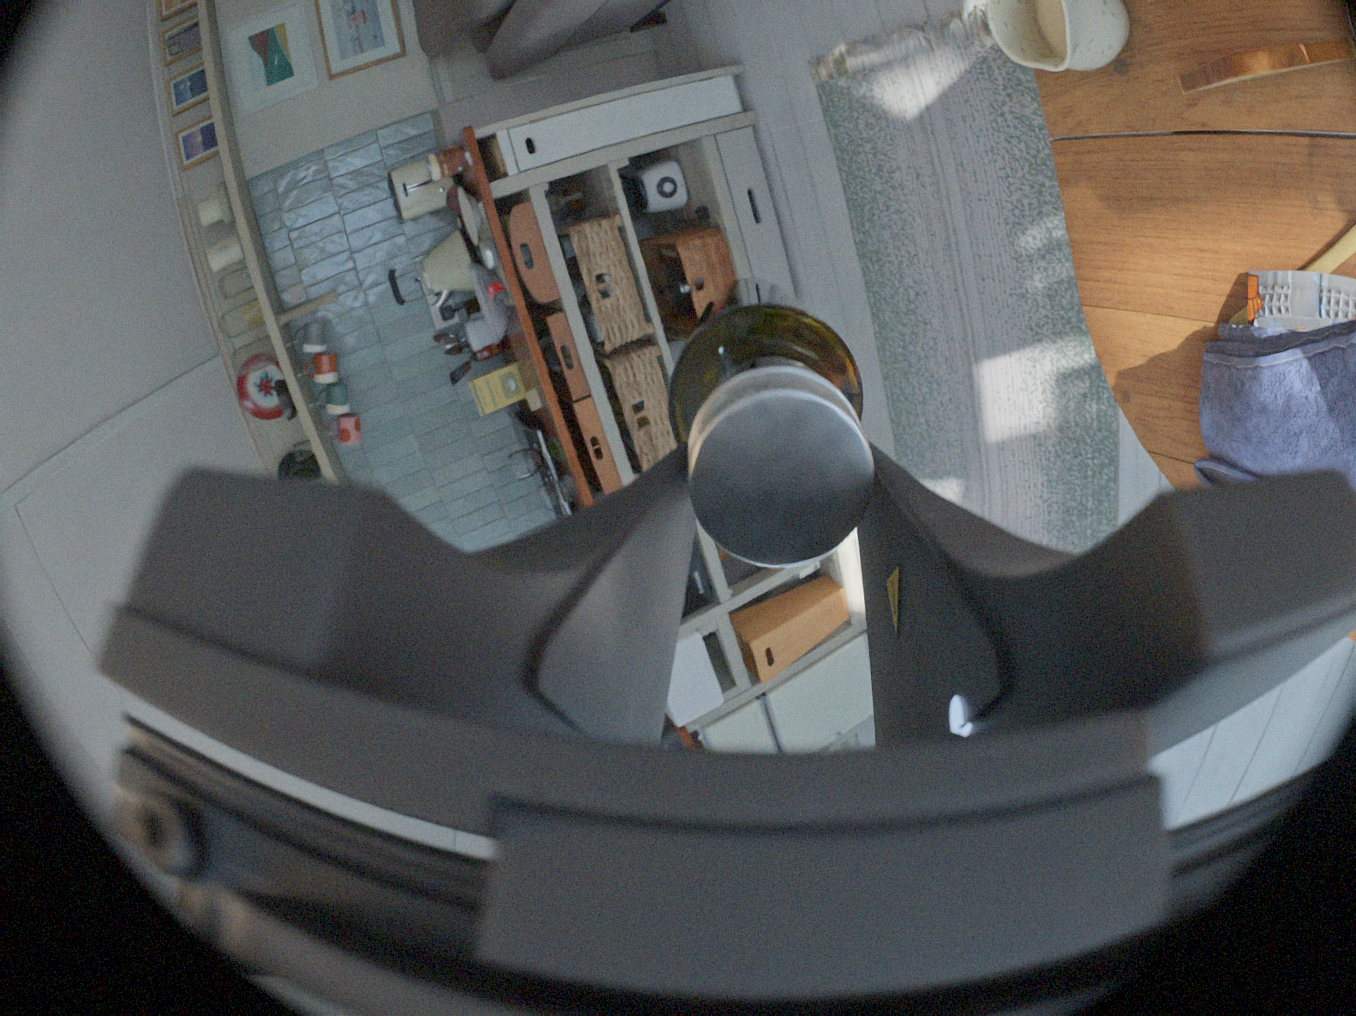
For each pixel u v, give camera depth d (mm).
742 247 2145
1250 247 330
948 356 1729
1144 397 460
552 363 2272
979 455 1740
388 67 2101
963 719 59
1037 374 1458
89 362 1209
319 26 1932
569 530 88
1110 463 1319
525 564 68
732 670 2381
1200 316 388
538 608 58
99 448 1183
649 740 103
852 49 1591
